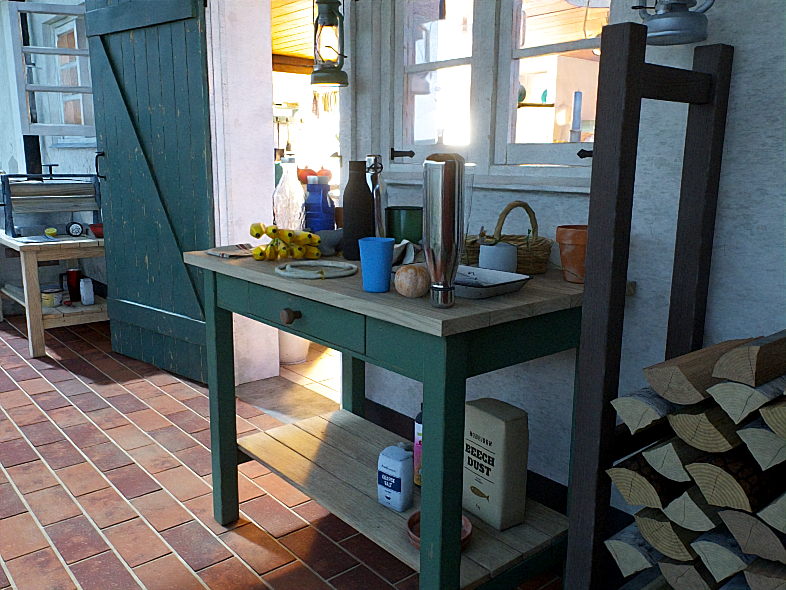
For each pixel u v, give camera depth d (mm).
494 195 1722
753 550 987
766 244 1246
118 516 1963
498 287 1234
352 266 1540
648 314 1439
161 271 3157
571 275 1407
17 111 5290
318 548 1810
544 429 1688
